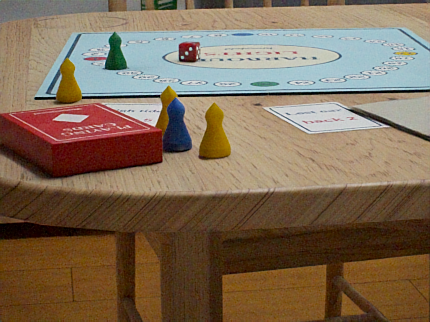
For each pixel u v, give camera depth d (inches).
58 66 38.15
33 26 48.75
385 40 43.55
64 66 32.38
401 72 36.68
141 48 41.91
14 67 38.57
